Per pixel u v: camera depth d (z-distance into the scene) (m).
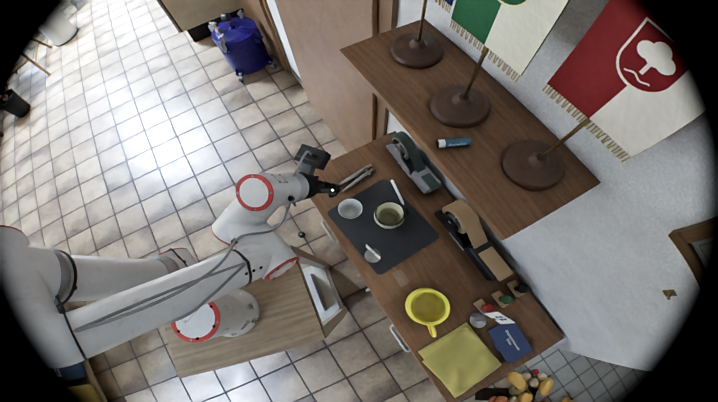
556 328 0.810
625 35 0.224
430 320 0.822
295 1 1.109
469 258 0.900
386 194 0.986
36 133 2.263
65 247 1.871
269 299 0.864
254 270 0.534
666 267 0.397
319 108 1.980
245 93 2.233
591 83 0.285
